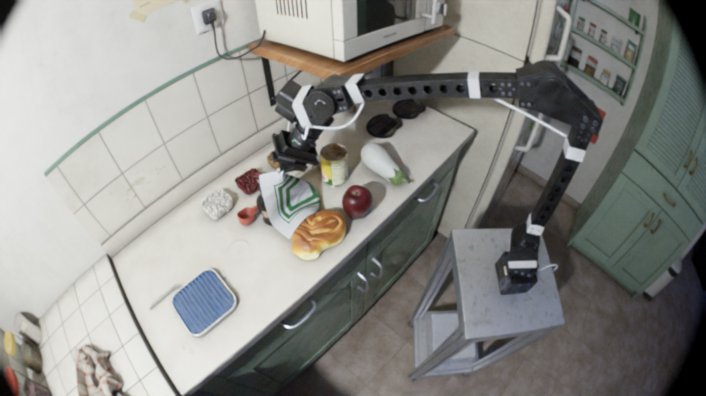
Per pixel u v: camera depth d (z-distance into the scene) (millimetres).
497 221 1849
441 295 1550
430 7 709
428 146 1002
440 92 451
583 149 384
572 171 423
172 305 636
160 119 691
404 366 1310
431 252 1732
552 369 1165
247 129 948
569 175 432
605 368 1055
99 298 625
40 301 537
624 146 1161
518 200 1957
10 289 411
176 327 614
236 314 645
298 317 823
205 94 761
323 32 587
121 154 644
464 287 721
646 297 1231
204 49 682
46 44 320
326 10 539
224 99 819
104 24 428
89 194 607
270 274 715
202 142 840
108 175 637
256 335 616
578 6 1055
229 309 639
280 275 713
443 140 1023
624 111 1188
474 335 634
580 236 1519
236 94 841
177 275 709
